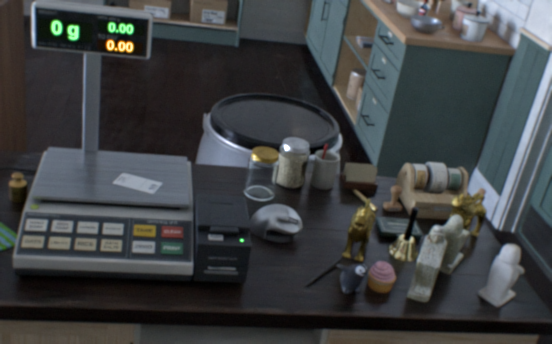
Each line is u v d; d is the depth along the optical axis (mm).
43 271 1395
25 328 1398
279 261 1594
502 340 1588
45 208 1471
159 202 1521
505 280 1538
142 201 1515
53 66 4938
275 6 6130
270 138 2114
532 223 3634
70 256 1393
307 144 1890
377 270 1536
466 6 4034
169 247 1448
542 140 3513
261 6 6114
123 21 1533
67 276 1409
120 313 1375
